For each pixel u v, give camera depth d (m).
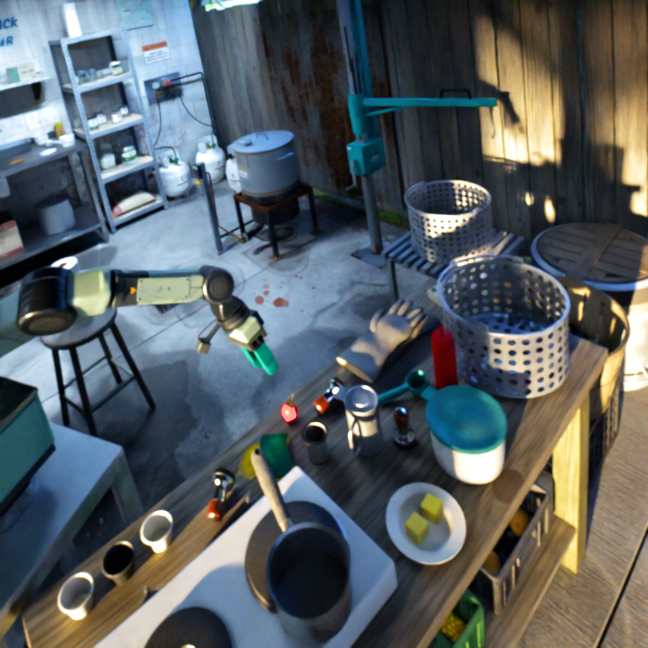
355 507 0.931
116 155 4.574
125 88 4.593
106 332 2.820
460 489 0.926
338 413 1.156
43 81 4.134
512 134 2.634
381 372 1.255
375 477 0.984
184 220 4.144
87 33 4.280
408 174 3.325
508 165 2.700
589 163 2.345
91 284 0.870
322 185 4.118
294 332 2.551
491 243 2.184
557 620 1.208
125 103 4.594
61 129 4.088
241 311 0.990
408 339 1.330
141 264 3.536
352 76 2.858
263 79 4.400
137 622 0.738
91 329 1.996
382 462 1.013
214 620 0.719
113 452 1.126
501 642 1.060
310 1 3.641
